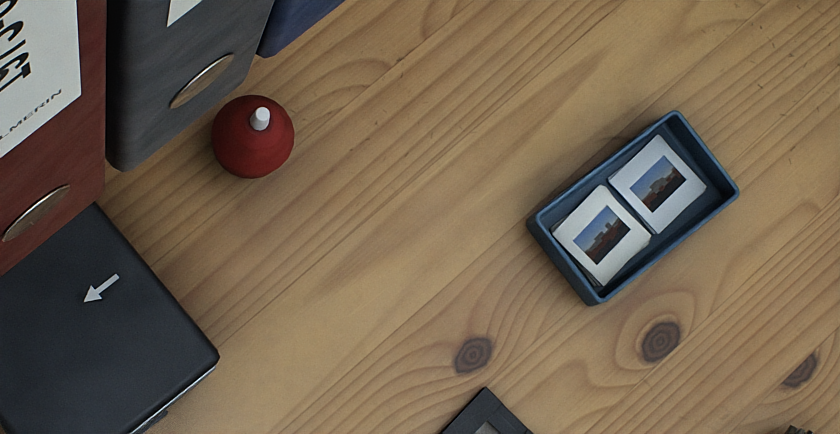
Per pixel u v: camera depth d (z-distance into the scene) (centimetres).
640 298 107.8
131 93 36.6
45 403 88.0
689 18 111.9
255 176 100.6
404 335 104.3
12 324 88.4
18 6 23.6
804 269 110.5
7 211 37.1
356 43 106.9
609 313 107.2
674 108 110.5
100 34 29.1
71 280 89.4
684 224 109.0
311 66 106.0
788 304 109.8
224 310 102.3
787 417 108.4
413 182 106.1
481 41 108.6
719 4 112.5
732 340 108.6
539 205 107.5
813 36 113.5
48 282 89.1
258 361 102.2
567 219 106.7
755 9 113.0
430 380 104.1
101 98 34.2
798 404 108.8
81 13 26.8
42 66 27.7
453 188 106.5
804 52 113.2
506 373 105.2
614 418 106.1
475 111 107.7
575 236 106.6
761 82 112.1
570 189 105.2
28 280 88.9
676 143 109.8
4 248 41.2
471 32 108.6
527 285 106.4
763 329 109.2
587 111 109.3
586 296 105.5
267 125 96.7
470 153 107.2
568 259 104.3
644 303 107.8
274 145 97.7
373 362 103.6
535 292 106.5
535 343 105.9
